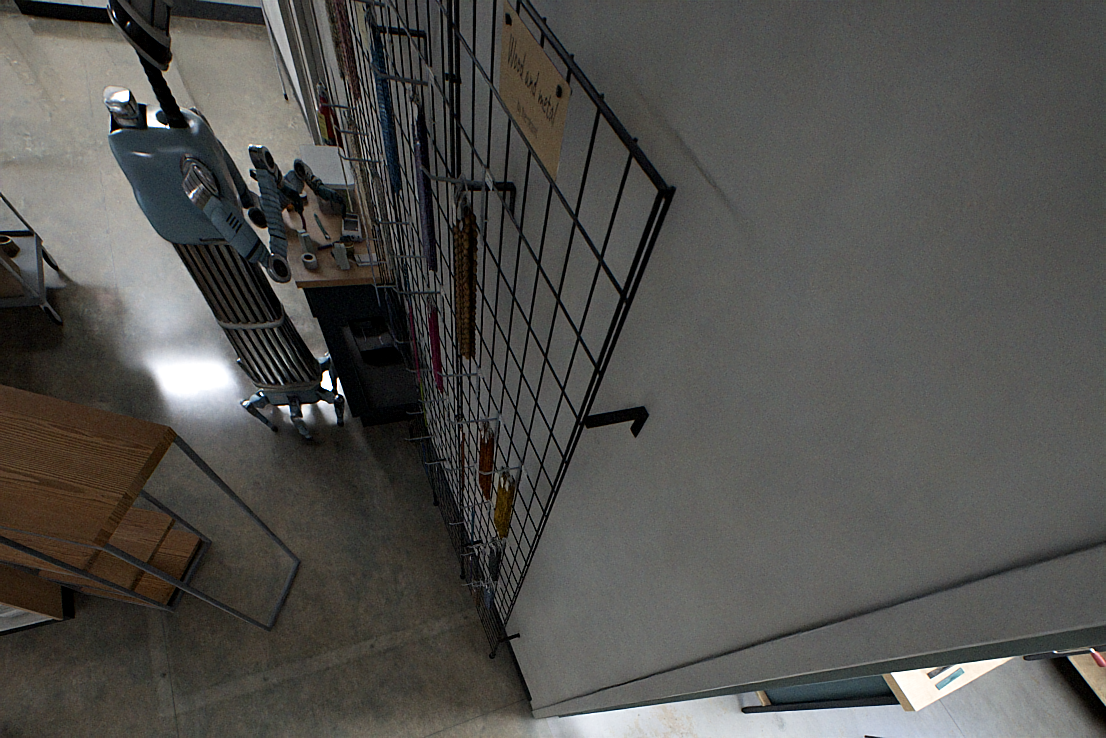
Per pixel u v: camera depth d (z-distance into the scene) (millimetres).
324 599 2063
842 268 287
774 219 317
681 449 491
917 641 308
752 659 477
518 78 399
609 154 452
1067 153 192
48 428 1110
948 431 261
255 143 3238
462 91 723
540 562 1160
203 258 1557
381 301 1831
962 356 245
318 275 1662
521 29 373
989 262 224
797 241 307
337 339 1918
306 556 2126
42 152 2803
